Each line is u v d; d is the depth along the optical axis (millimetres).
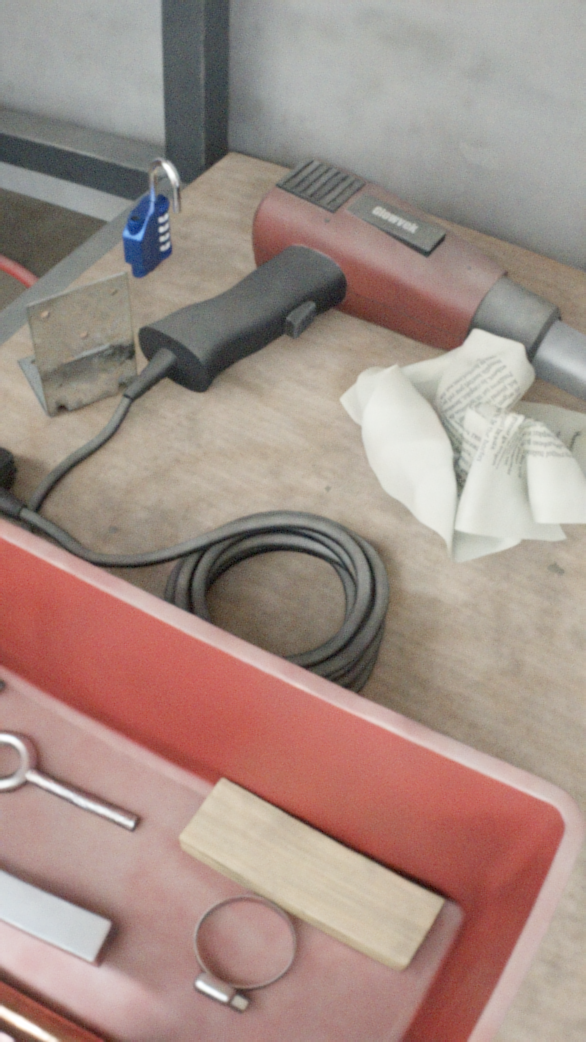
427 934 363
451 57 628
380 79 672
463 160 690
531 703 438
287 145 763
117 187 787
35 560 330
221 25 642
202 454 531
